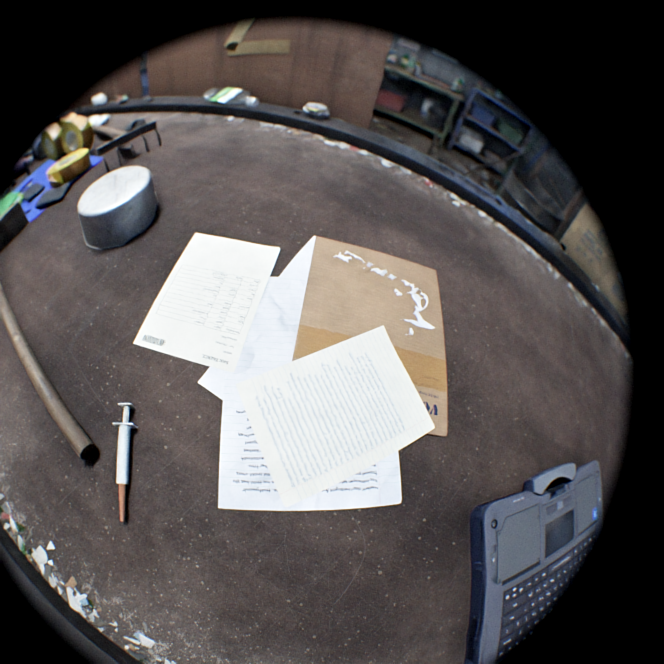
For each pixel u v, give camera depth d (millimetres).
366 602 276
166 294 404
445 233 528
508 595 245
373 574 290
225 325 392
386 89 2614
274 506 313
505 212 569
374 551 301
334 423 351
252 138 615
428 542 307
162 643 231
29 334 359
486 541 275
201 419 343
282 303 412
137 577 261
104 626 223
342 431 349
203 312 397
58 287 397
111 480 301
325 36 449
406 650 248
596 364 463
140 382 352
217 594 267
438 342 412
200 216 475
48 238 444
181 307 397
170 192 502
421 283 453
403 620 266
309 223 486
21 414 310
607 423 402
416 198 567
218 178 527
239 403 353
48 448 301
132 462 313
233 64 597
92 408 331
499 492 335
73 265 417
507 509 291
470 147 2438
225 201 495
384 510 320
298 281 429
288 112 645
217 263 432
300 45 494
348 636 257
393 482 333
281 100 679
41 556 240
